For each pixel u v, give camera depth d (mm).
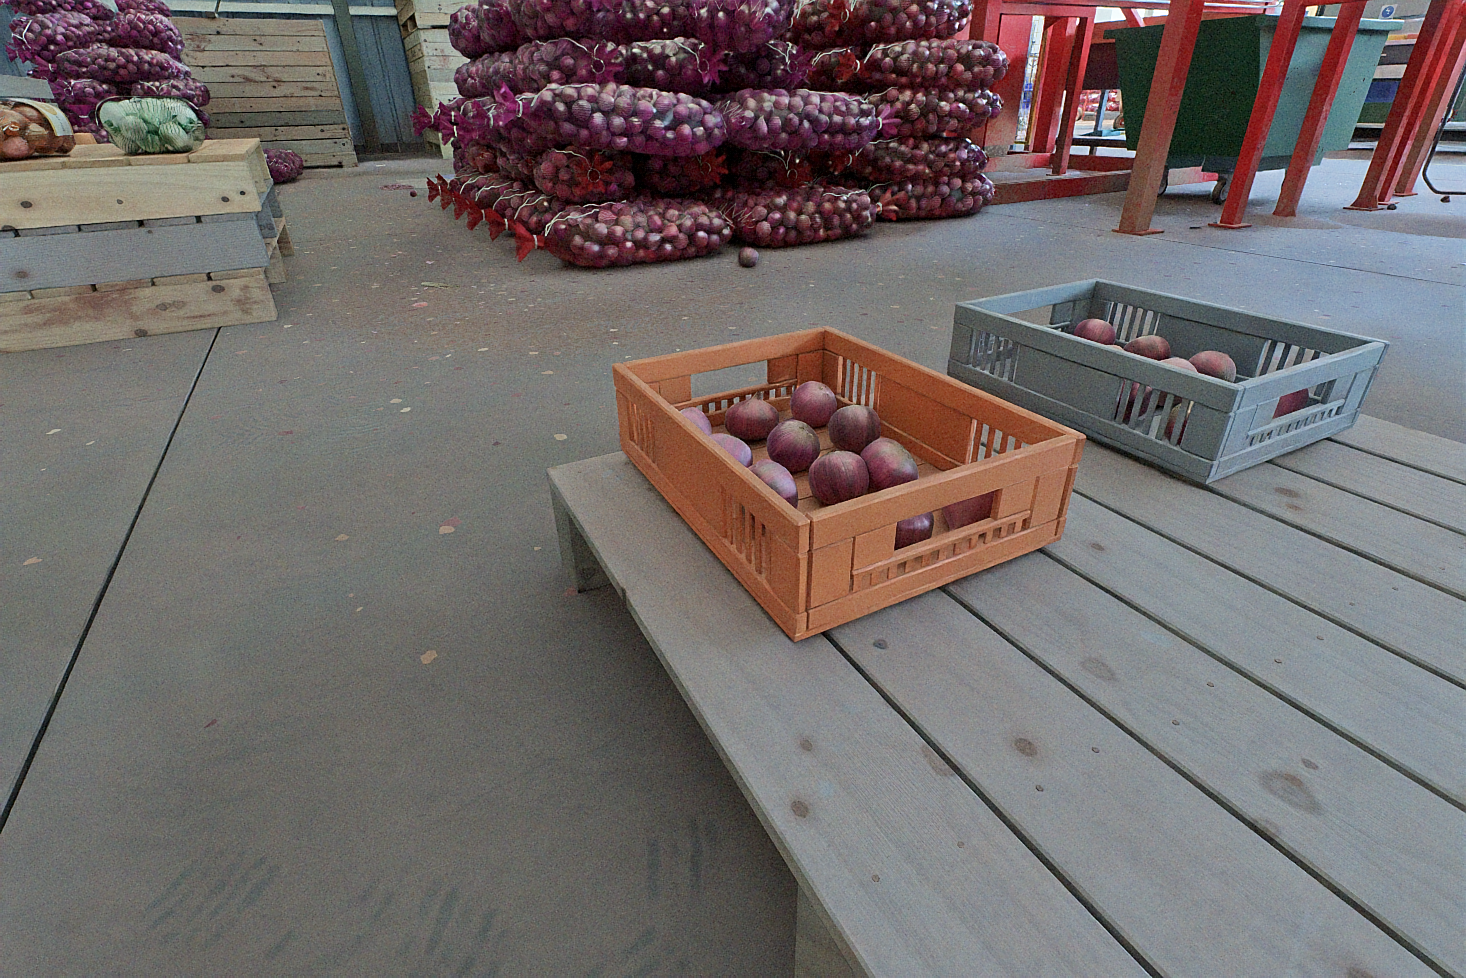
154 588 889
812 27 3398
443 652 775
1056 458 610
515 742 663
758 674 536
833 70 3350
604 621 815
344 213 4021
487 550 950
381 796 614
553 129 2296
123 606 858
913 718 497
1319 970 349
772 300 2098
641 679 732
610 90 2303
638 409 774
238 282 1933
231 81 6438
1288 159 3640
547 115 2278
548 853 564
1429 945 358
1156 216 3352
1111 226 3129
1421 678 520
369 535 989
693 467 659
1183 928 368
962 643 562
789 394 941
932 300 2062
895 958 357
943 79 3092
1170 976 348
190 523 1028
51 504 1086
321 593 873
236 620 830
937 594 618
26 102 1742
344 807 605
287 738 673
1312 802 431
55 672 759
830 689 521
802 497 734
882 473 702
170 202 1810
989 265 2467
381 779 630
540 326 1901
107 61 4850
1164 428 788
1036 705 504
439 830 584
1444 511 721
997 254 2633
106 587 906
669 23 3011
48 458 1231
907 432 823
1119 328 1117
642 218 2475
